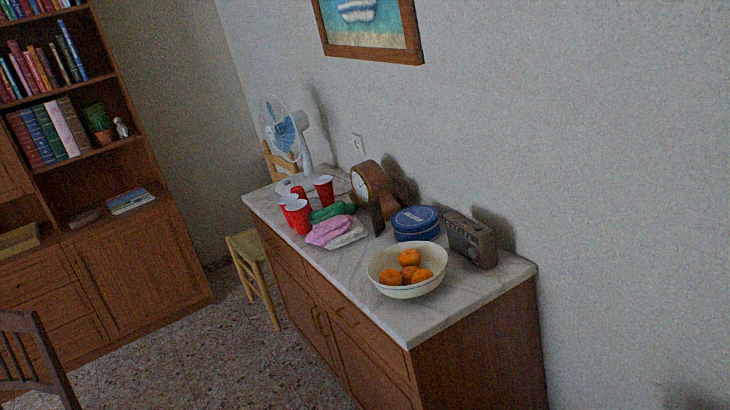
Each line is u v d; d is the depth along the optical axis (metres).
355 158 2.184
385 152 1.923
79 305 2.729
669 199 0.980
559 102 1.120
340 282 1.526
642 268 1.099
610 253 1.160
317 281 1.766
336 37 1.870
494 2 1.170
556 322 1.427
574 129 1.113
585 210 1.175
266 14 2.433
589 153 1.103
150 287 2.892
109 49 2.637
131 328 2.896
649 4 0.872
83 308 2.742
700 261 0.974
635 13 0.898
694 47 0.836
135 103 3.032
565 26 1.032
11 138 2.530
